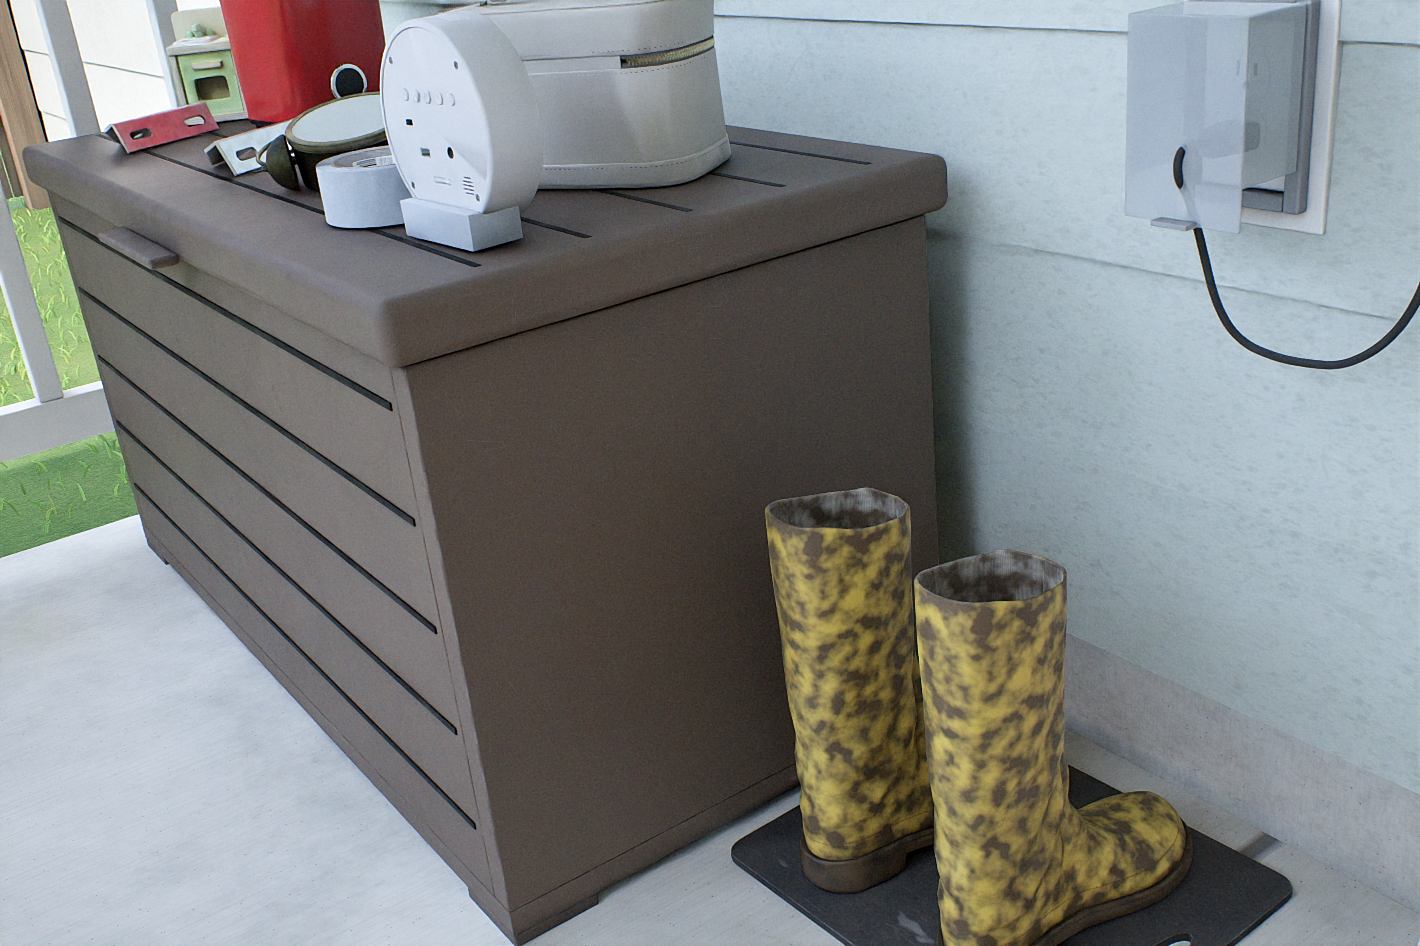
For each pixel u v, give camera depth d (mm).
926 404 1266
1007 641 925
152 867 1308
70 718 1567
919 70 1252
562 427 1049
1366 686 1068
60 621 1787
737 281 1107
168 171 1478
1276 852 1177
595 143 1164
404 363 948
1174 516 1173
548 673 1103
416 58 1012
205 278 1300
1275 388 1054
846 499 1121
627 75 1132
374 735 1313
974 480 1360
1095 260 1159
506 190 1006
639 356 1072
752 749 1257
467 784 1131
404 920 1206
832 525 1125
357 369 1039
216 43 1725
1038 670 951
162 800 1405
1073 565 1284
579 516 1080
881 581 1070
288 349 1155
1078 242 1160
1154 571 1207
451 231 1032
